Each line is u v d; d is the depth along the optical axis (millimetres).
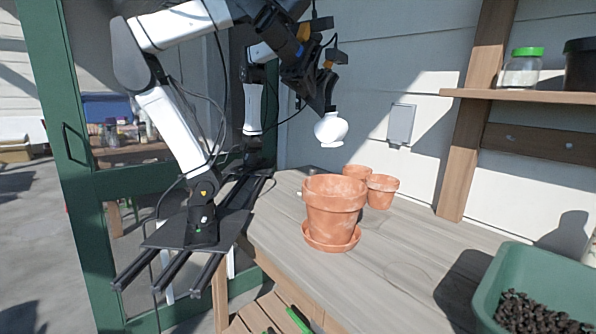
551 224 641
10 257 1846
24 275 1687
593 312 411
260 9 491
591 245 511
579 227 605
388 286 505
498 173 711
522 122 654
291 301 1244
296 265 552
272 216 753
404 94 877
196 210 595
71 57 868
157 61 549
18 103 4101
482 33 639
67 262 1821
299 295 574
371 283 511
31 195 2800
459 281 527
